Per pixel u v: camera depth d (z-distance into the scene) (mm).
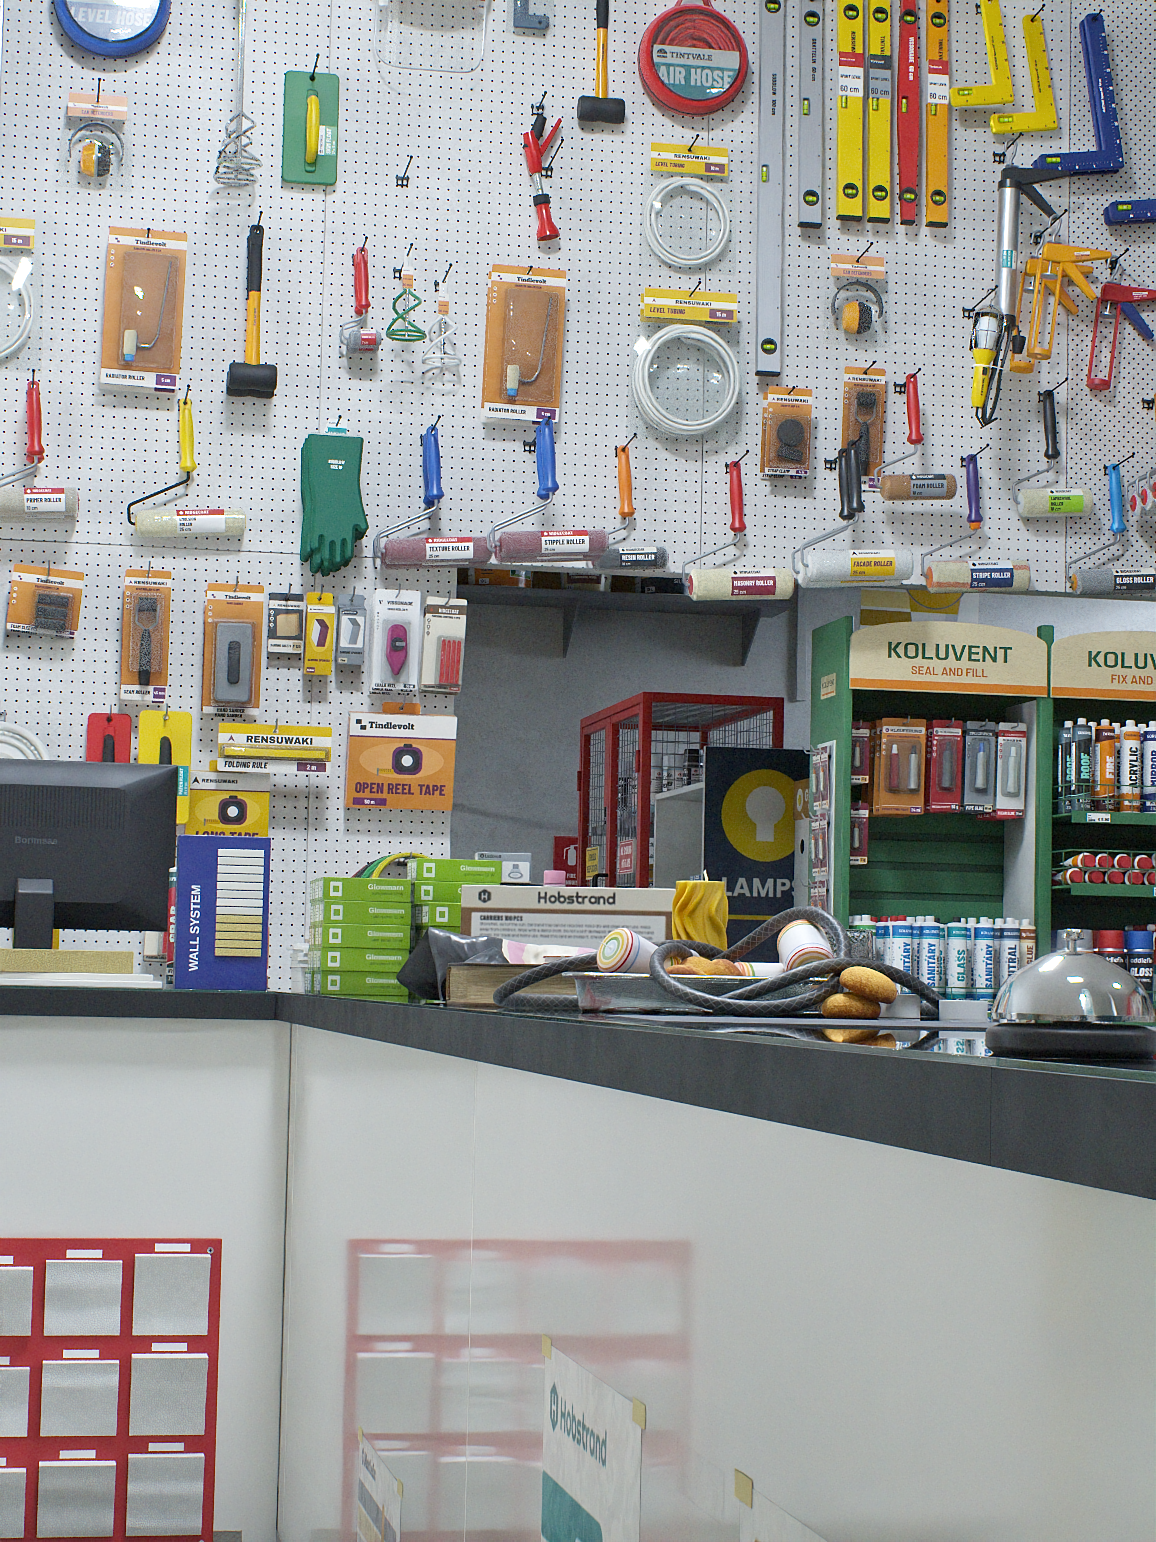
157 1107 4927
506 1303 2734
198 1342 4906
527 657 11221
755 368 6907
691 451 6904
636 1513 2142
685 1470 1995
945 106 7041
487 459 6804
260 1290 4941
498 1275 2785
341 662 6640
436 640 6689
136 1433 4871
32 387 6523
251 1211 4947
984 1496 1386
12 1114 4879
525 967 3150
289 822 6655
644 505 6872
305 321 6741
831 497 6966
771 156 6946
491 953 3443
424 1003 4356
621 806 9405
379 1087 3746
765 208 6931
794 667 11432
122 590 6615
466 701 11162
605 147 6913
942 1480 1449
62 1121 4895
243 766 6525
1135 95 7193
